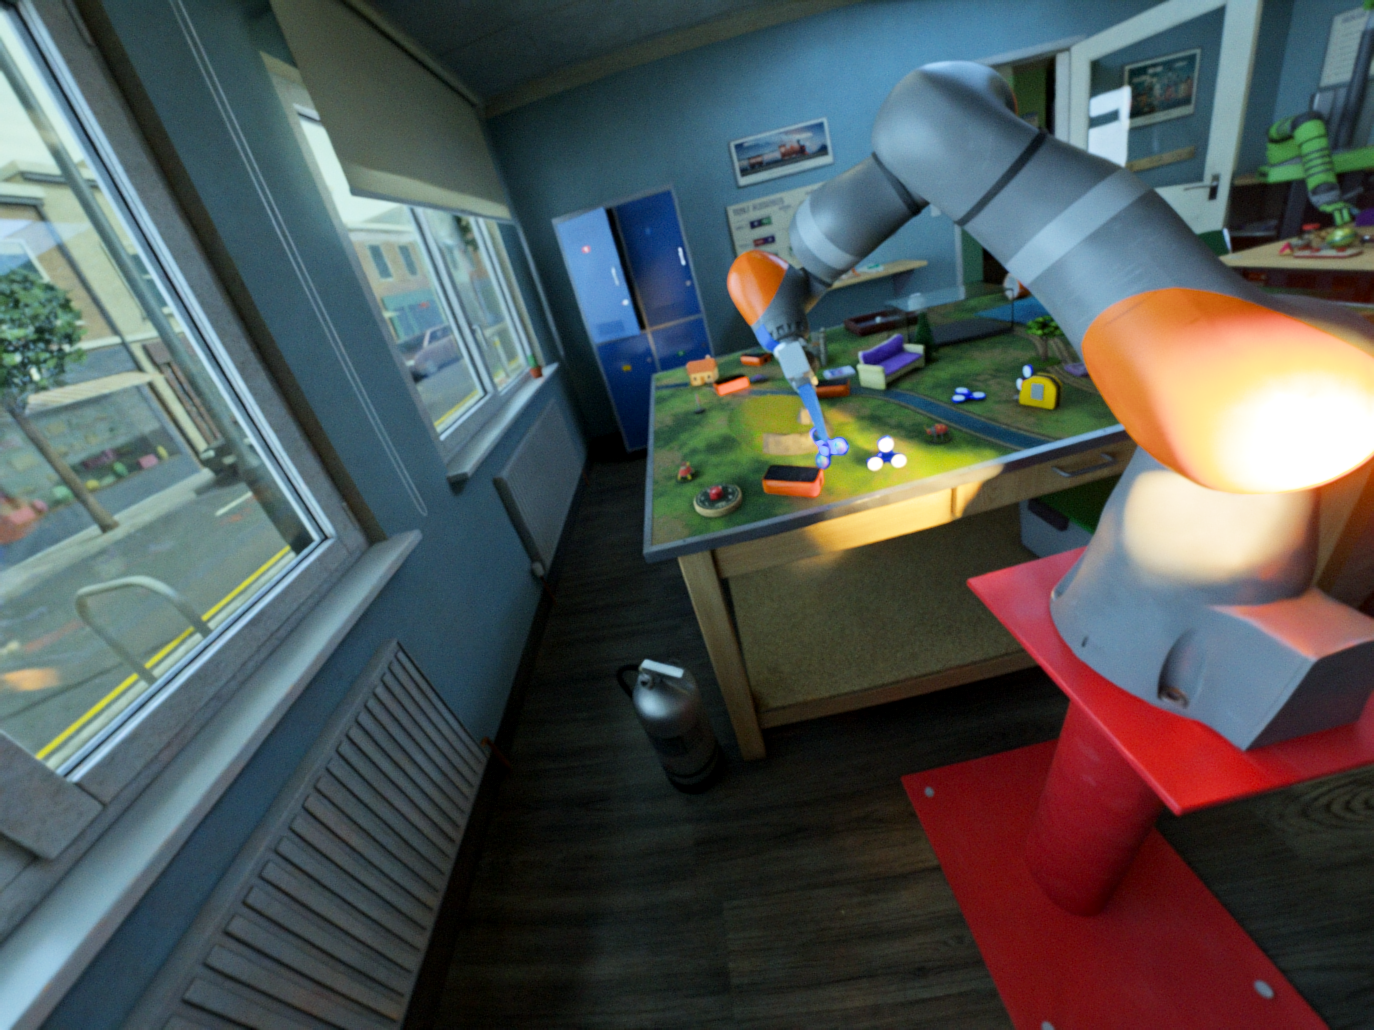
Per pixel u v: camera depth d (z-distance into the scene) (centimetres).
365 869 73.5
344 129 115.9
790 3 242.5
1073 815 61.0
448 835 95.4
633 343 288.1
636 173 288.2
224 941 51.2
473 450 165.6
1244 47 177.0
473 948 89.4
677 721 97.8
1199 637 37.9
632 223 259.6
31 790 43.4
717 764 111.6
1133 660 42.6
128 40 70.3
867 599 129.3
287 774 70.0
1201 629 37.6
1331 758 32.7
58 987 35.4
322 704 80.8
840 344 159.9
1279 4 235.2
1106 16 243.0
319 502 97.4
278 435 90.8
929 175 42.9
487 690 136.0
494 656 145.8
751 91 267.6
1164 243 32.8
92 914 40.1
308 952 60.2
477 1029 76.8
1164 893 67.6
